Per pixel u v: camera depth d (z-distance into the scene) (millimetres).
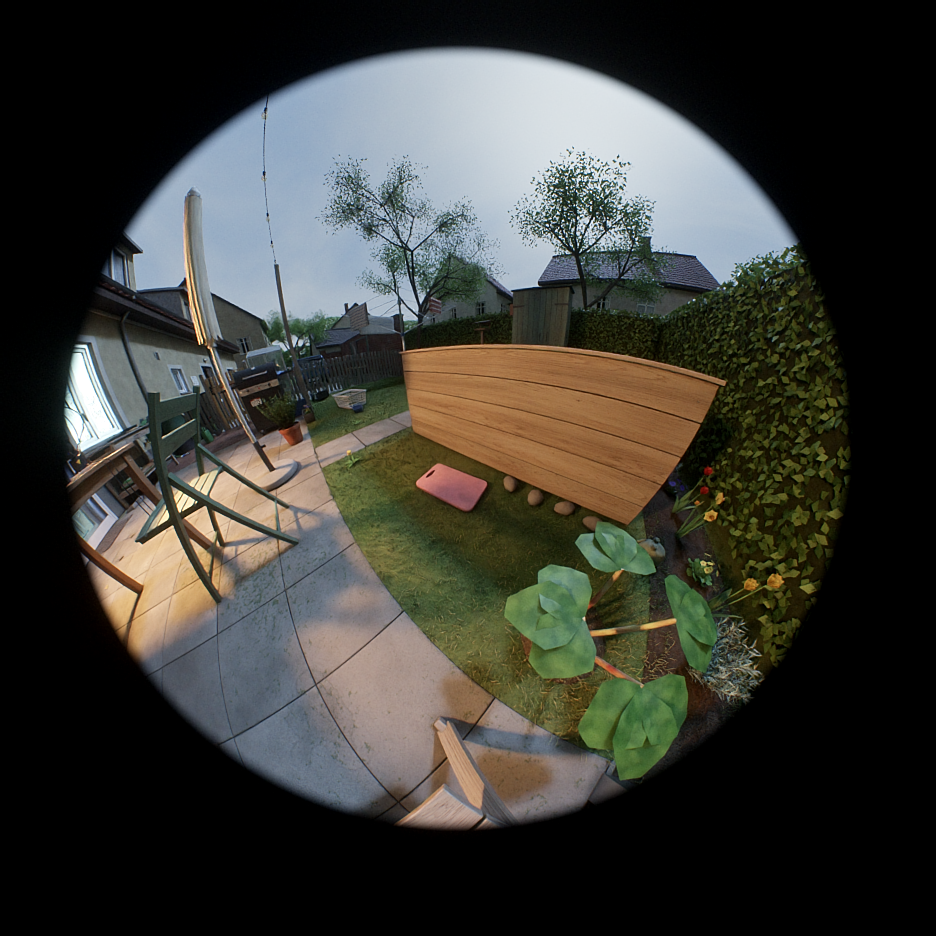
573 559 546
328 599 418
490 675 255
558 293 1743
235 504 714
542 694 187
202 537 383
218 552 409
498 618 404
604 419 559
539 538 658
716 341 516
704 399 277
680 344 1024
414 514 813
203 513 565
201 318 340
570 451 713
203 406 1715
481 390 915
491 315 3138
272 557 500
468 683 239
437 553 631
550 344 2162
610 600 370
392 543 666
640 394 433
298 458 1266
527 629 196
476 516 796
